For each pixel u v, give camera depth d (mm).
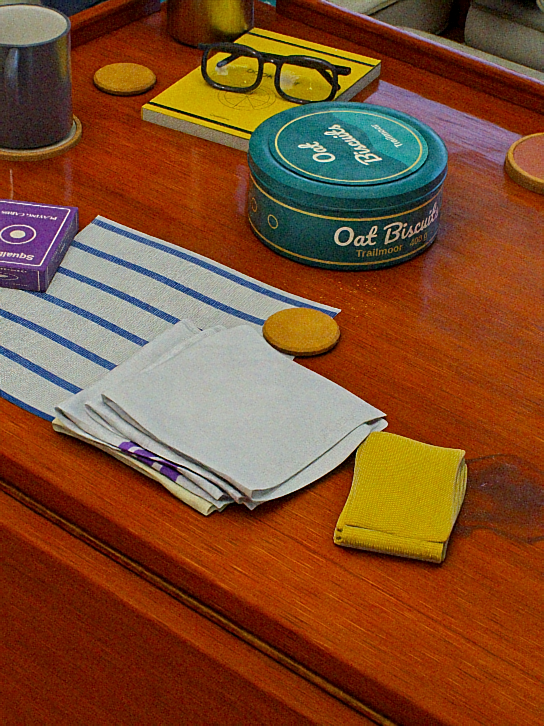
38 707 1186
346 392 1182
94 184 1408
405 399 1190
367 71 1561
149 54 1603
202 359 1181
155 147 1462
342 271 1317
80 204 1382
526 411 1184
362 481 1092
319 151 1328
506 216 1392
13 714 1213
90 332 1239
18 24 1454
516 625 1016
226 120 1478
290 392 1164
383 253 1312
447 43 2283
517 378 1215
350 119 1371
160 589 1069
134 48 1612
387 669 984
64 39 1406
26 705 1196
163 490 1103
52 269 1286
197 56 1603
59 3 2267
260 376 1176
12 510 1123
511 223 1384
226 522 1080
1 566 1137
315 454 1121
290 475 1102
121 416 1128
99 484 1105
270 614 1018
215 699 1042
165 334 1206
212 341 1193
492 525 1088
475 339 1251
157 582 1067
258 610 1023
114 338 1234
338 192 1279
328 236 1299
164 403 1142
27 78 1400
